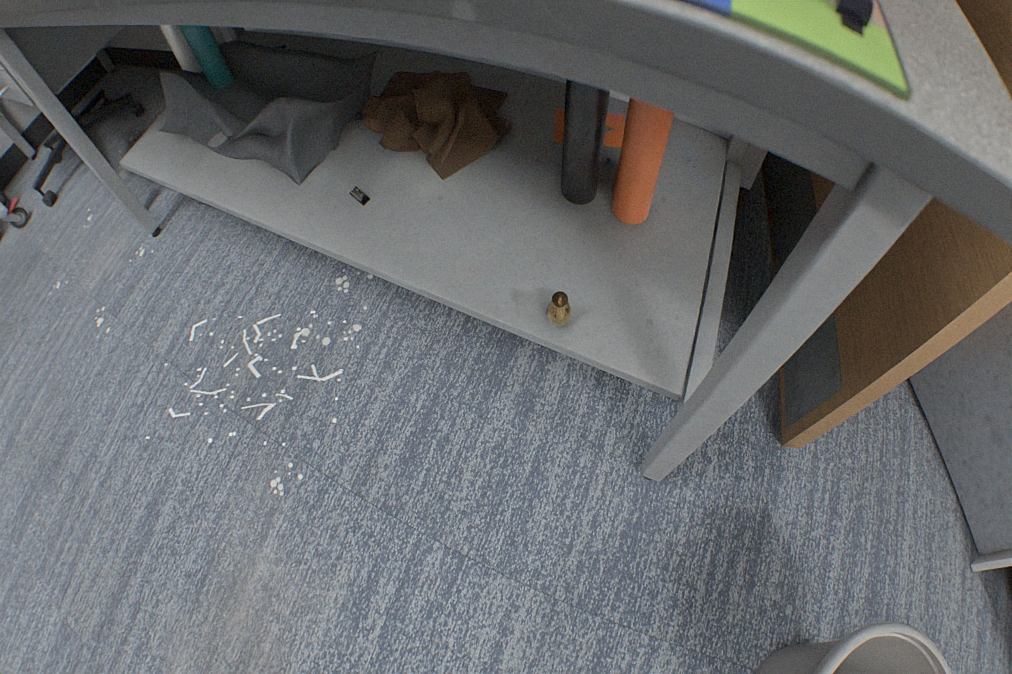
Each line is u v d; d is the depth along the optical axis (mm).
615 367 637
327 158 806
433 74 828
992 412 670
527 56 243
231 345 886
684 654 675
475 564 733
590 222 747
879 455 830
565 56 234
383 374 875
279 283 959
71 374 824
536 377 886
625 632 692
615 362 641
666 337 660
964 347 725
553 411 858
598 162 700
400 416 840
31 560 618
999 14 321
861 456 829
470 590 714
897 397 889
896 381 540
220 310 923
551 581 726
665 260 720
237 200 760
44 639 555
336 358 885
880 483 803
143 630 610
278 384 854
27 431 744
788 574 731
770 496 795
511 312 669
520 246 721
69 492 699
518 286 688
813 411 721
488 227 735
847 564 735
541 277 697
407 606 695
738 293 989
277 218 739
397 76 899
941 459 824
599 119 620
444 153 782
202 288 948
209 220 1043
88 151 736
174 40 762
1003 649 630
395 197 761
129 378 833
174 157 824
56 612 585
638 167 644
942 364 789
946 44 180
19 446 724
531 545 752
